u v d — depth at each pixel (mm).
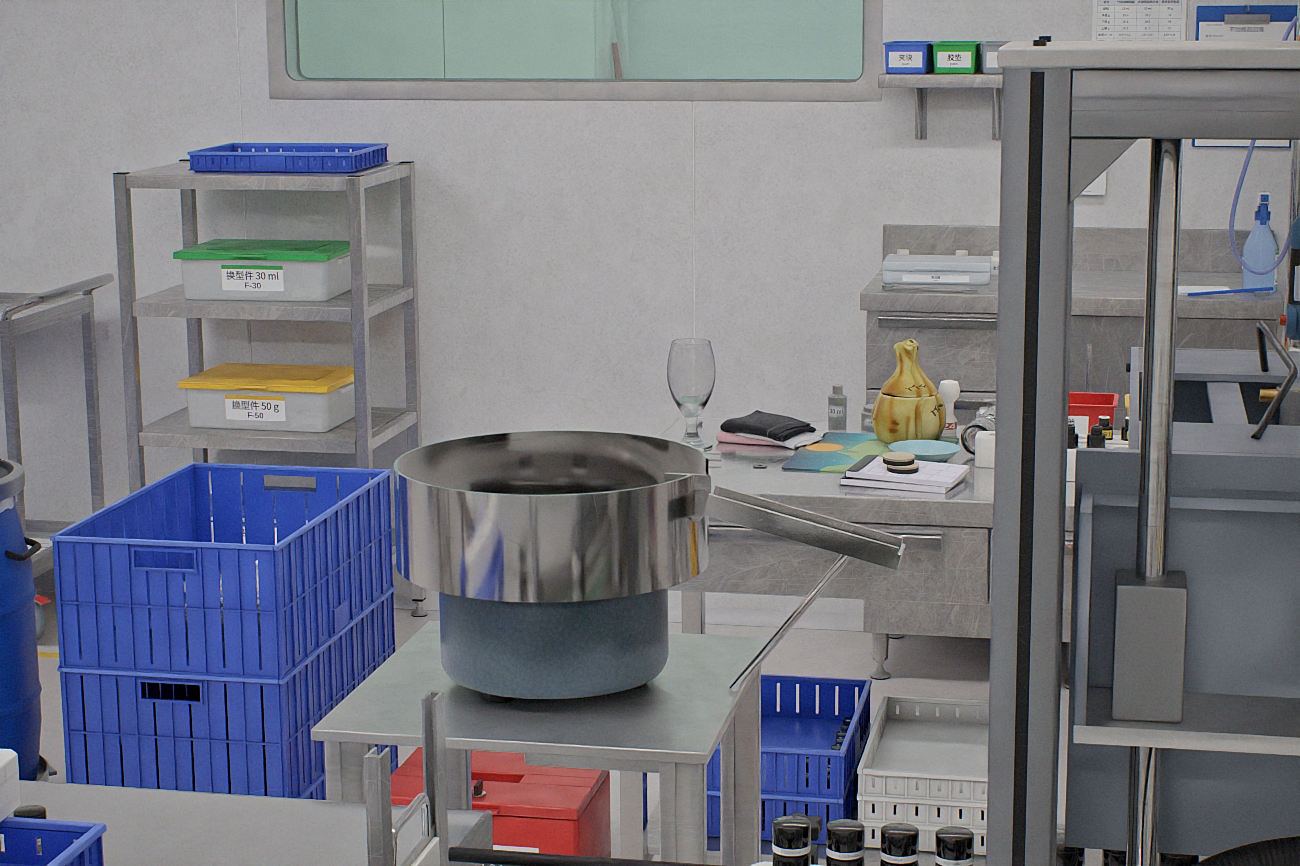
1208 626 1500
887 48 5265
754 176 5571
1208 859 1398
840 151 5518
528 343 5763
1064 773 4685
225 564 3802
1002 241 1358
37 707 4302
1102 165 1338
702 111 5566
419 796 1892
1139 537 1445
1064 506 1465
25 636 4235
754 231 5596
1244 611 1494
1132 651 1443
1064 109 1336
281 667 3818
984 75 5222
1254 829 1520
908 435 3895
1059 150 1341
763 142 5551
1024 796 1421
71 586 3865
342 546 4108
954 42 5385
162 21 5792
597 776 4041
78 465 6071
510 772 4064
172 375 5969
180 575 3821
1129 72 1325
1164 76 1322
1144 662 1442
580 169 5653
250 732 3851
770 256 5600
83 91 5869
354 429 5518
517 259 5728
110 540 3828
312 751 3982
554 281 5720
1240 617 1495
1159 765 1472
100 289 5963
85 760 3924
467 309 5778
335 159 5360
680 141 5591
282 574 3812
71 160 5911
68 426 6055
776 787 3793
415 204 5681
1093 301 4992
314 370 5650
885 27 5442
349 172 5369
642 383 5725
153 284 5932
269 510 4403
